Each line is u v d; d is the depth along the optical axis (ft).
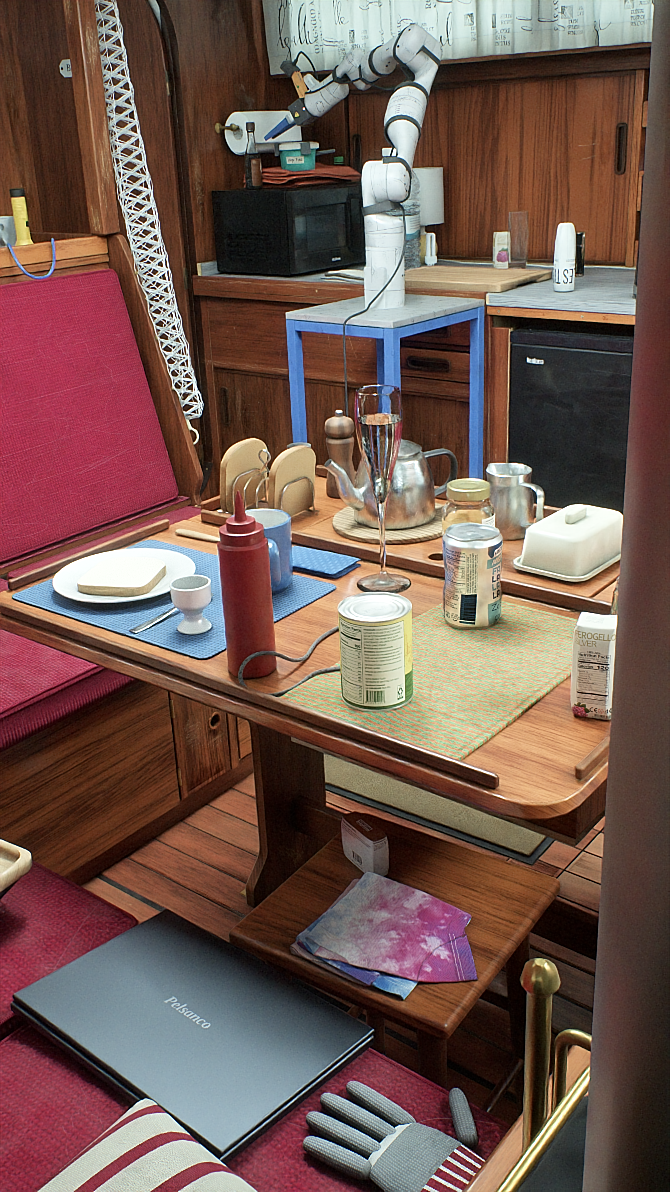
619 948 0.695
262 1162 3.238
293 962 4.193
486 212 11.202
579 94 10.235
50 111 11.267
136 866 7.059
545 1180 1.581
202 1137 3.240
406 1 10.082
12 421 8.053
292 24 10.892
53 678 6.344
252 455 5.756
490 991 4.871
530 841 7.069
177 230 11.112
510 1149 2.541
